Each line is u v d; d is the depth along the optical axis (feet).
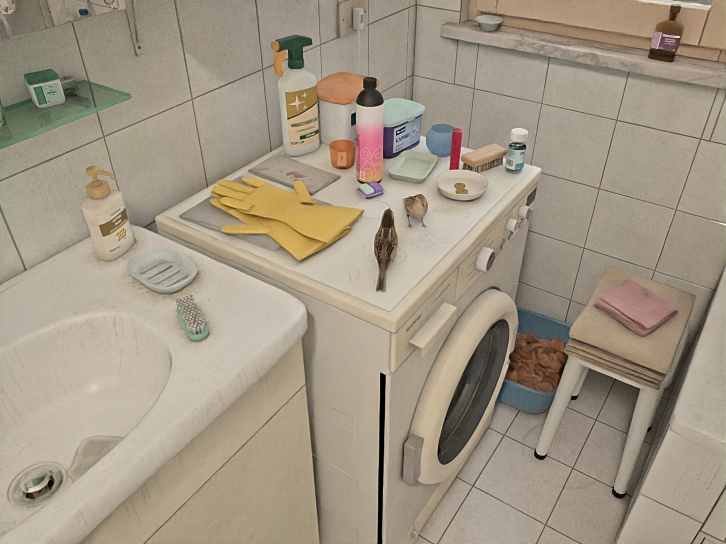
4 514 2.732
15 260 3.319
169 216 3.832
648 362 4.506
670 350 4.549
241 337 2.963
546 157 5.855
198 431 2.652
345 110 4.403
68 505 2.253
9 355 2.932
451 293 3.651
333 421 3.876
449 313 3.517
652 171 5.366
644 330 4.679
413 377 3.635
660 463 4.011
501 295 4.312
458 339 3.900
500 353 4.868
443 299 3.569
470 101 6.003
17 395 3.024
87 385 3.234
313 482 4.127
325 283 3.295
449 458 4.571
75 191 3.479
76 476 2.885
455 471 5.436
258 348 2.888
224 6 3.916
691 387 3.978
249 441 3.258
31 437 3.035
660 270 5.789
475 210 3.882
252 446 3.301
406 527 4.666
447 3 5.632
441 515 5.287
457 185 4.095
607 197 5.716
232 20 4.010
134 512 2.660
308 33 4.675
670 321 4.805
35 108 3.129
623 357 4.608
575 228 6.064
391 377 3.336
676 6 4.604
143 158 3.793
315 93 4.303
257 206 3.766
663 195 5.418
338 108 4.399
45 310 3.123
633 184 5.517
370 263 3.437
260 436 3.335
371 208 3.903
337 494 4.357
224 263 3.665
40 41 3.037
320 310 3.368
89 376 3.234
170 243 3.579
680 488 4.023
